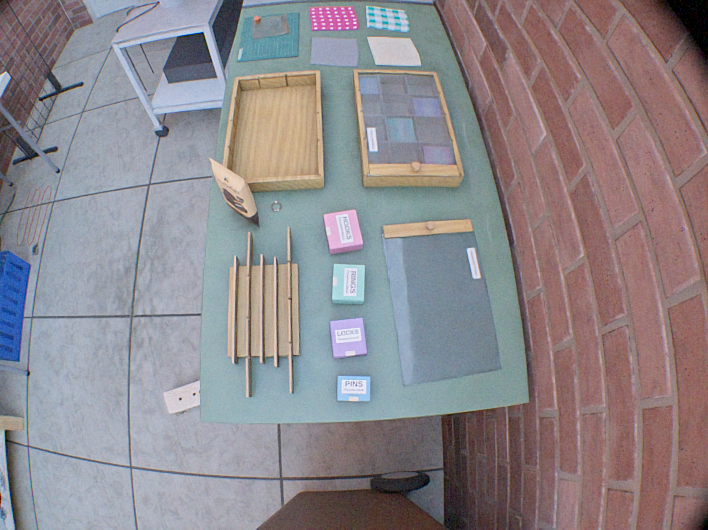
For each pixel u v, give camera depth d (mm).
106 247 1593
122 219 1631
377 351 695
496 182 833
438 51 915
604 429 445
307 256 747
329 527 747
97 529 1235
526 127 649
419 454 1343
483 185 789
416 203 776
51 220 1647
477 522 930
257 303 704
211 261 747
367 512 883
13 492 1250
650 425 343
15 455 1309
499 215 769
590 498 445
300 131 825
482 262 740
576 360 543
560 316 594
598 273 479
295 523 789
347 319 686
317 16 961
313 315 715
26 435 1340
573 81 461
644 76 300
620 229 420
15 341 1419
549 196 605
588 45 394
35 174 1741
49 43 1897
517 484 718
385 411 665
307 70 889
